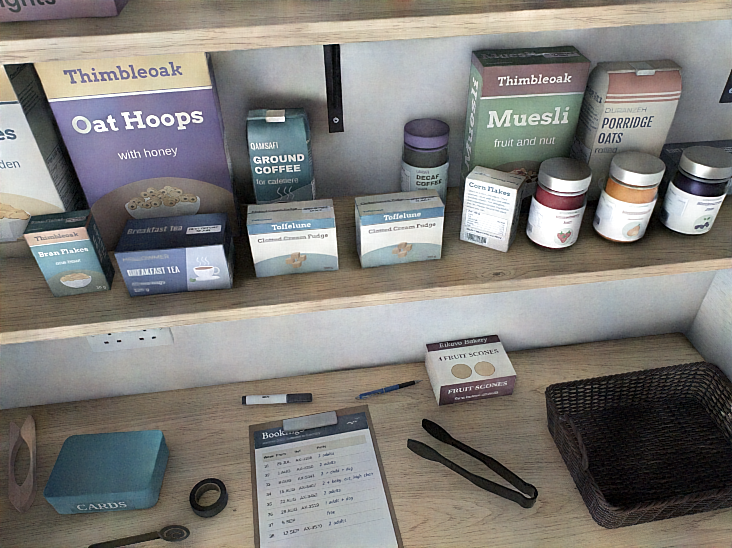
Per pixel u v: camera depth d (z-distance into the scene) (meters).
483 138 0.774
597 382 1.125
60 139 0.793
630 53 0.825
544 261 0.766
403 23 0.517
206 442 1.034
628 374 1.028
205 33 0.500
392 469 0.984
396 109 0.831
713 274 1.141
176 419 1.075
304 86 0.792
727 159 0.744
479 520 0.910
